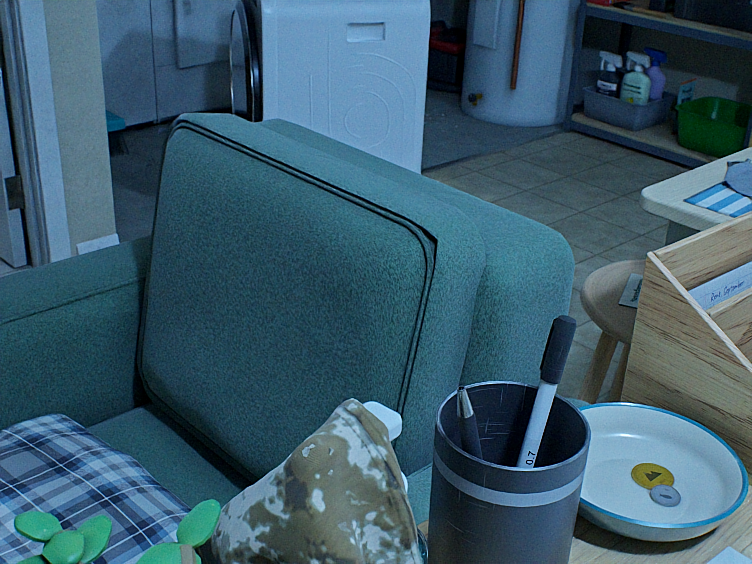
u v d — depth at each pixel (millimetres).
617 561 564
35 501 999
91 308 1282
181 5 3566
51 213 2488
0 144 2461
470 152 3614
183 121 1211
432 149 3628
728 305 638
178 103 3743
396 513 413
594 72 4107
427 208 962
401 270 945
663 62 3709
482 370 1013
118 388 1350
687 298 630
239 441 1139
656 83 3743
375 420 416
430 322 948
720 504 591
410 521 415
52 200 2477
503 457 565
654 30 3848
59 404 1293
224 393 1147
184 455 1234
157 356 1251
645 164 3569
